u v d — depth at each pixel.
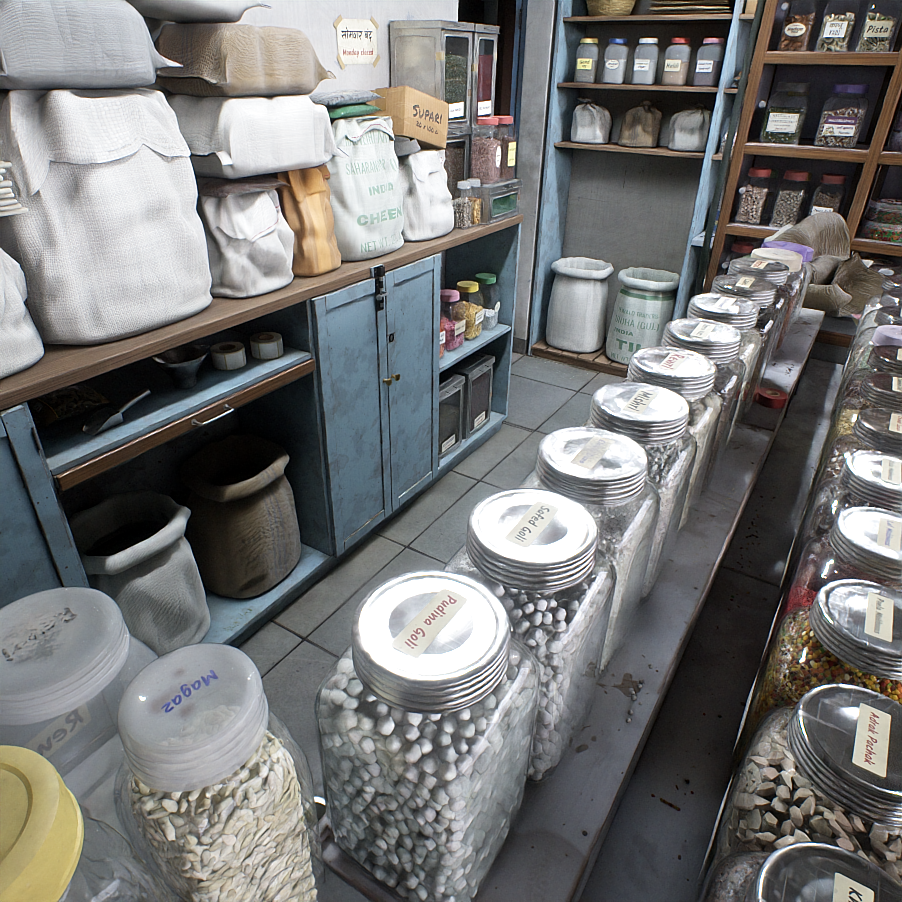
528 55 3.432
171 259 1.505
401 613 0.355
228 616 2.050
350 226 1.998
